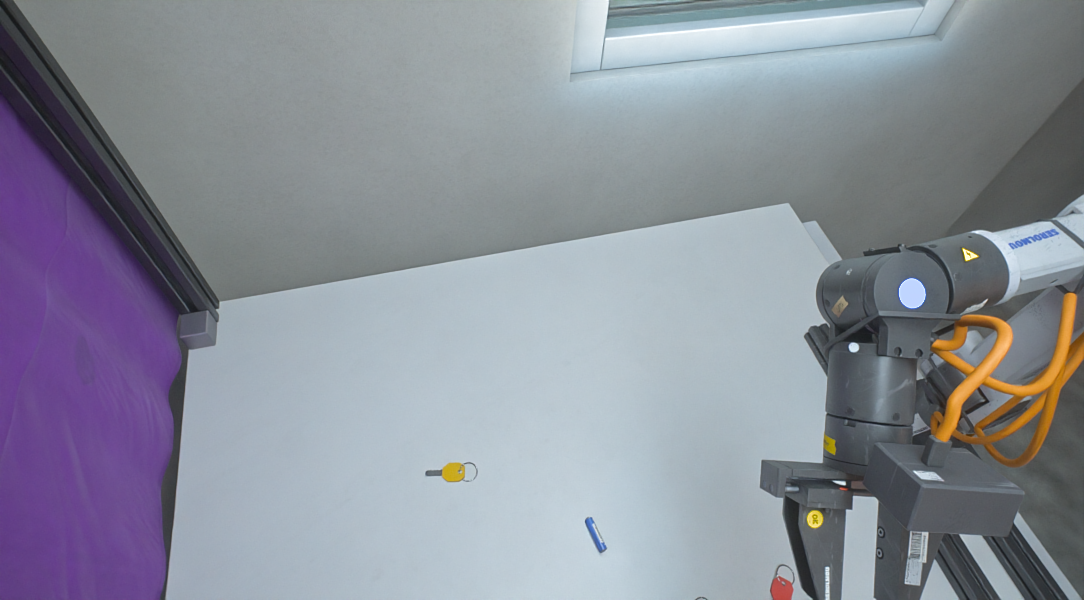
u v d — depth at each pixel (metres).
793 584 0.753
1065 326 0.465
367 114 0.899
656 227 1.089
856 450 0.427
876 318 0.420
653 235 1.077
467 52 0.861
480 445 0.833
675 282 1.019
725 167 1.202
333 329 0.926
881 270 0.416
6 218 0.576
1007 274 0.441
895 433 0.422
